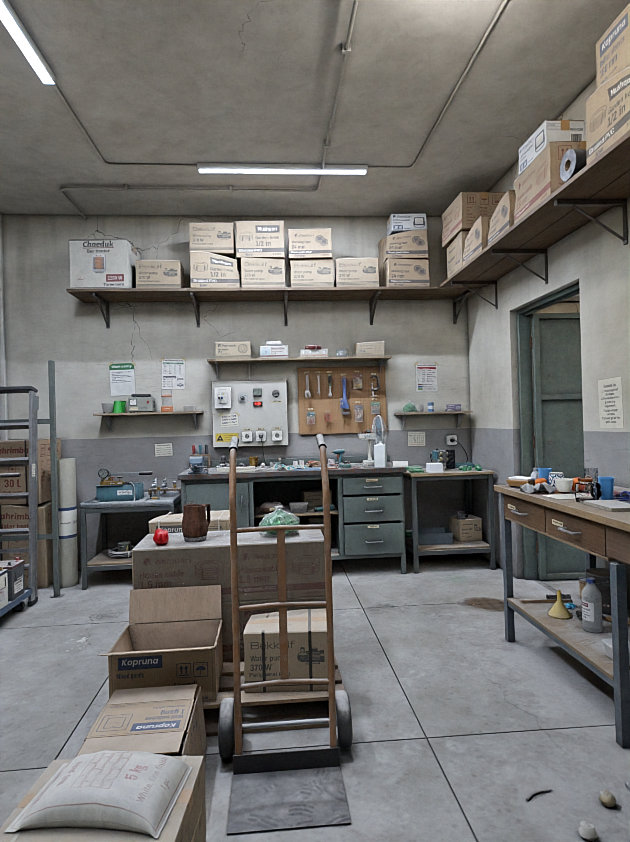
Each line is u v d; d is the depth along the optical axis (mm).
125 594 3965
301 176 4042
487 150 3731
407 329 4895
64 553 4181
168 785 1317
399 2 2392
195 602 2469
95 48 2630
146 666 2142
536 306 3782
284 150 3650
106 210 4584
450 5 2418
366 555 4264
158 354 4719
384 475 4279
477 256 3655
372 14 2457
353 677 2592
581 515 2159
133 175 3958
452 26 2547
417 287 4497
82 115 3187
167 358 4725
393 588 3929
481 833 1610
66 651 2991
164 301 4698
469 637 3025
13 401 4621
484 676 2570
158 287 4396
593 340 3039
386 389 4877
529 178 2964
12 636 3232
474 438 4847
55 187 4125
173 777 1348
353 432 4827
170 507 4161
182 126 3327
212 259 4381
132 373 4698
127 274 4305
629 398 2750
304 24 2506
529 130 3489
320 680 1940
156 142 3506
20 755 2058
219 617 2466
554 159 2720
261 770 1904
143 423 4706
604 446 2965
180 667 2153
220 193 4302
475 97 3112
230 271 4402
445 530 4690
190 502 4135
